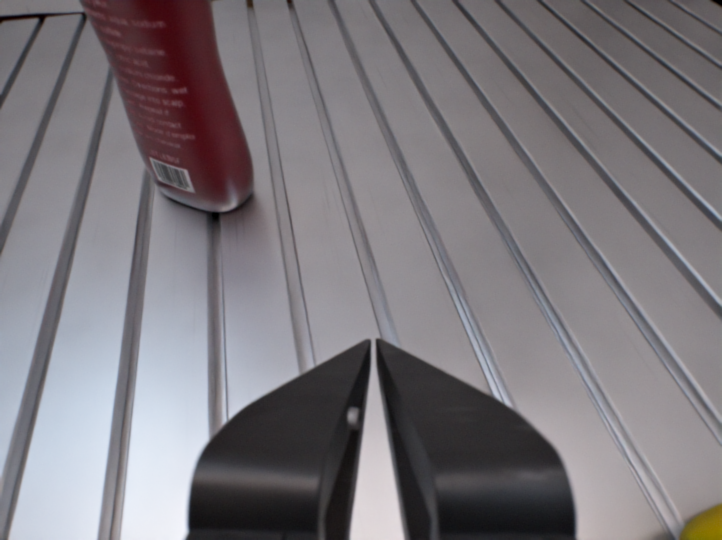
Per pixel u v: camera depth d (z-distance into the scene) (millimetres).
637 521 219
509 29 543
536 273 314
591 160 396
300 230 343
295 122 431
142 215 364
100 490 232
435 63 496
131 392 277
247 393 263
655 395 258
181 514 224
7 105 459
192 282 314
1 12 591
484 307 297
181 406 259
